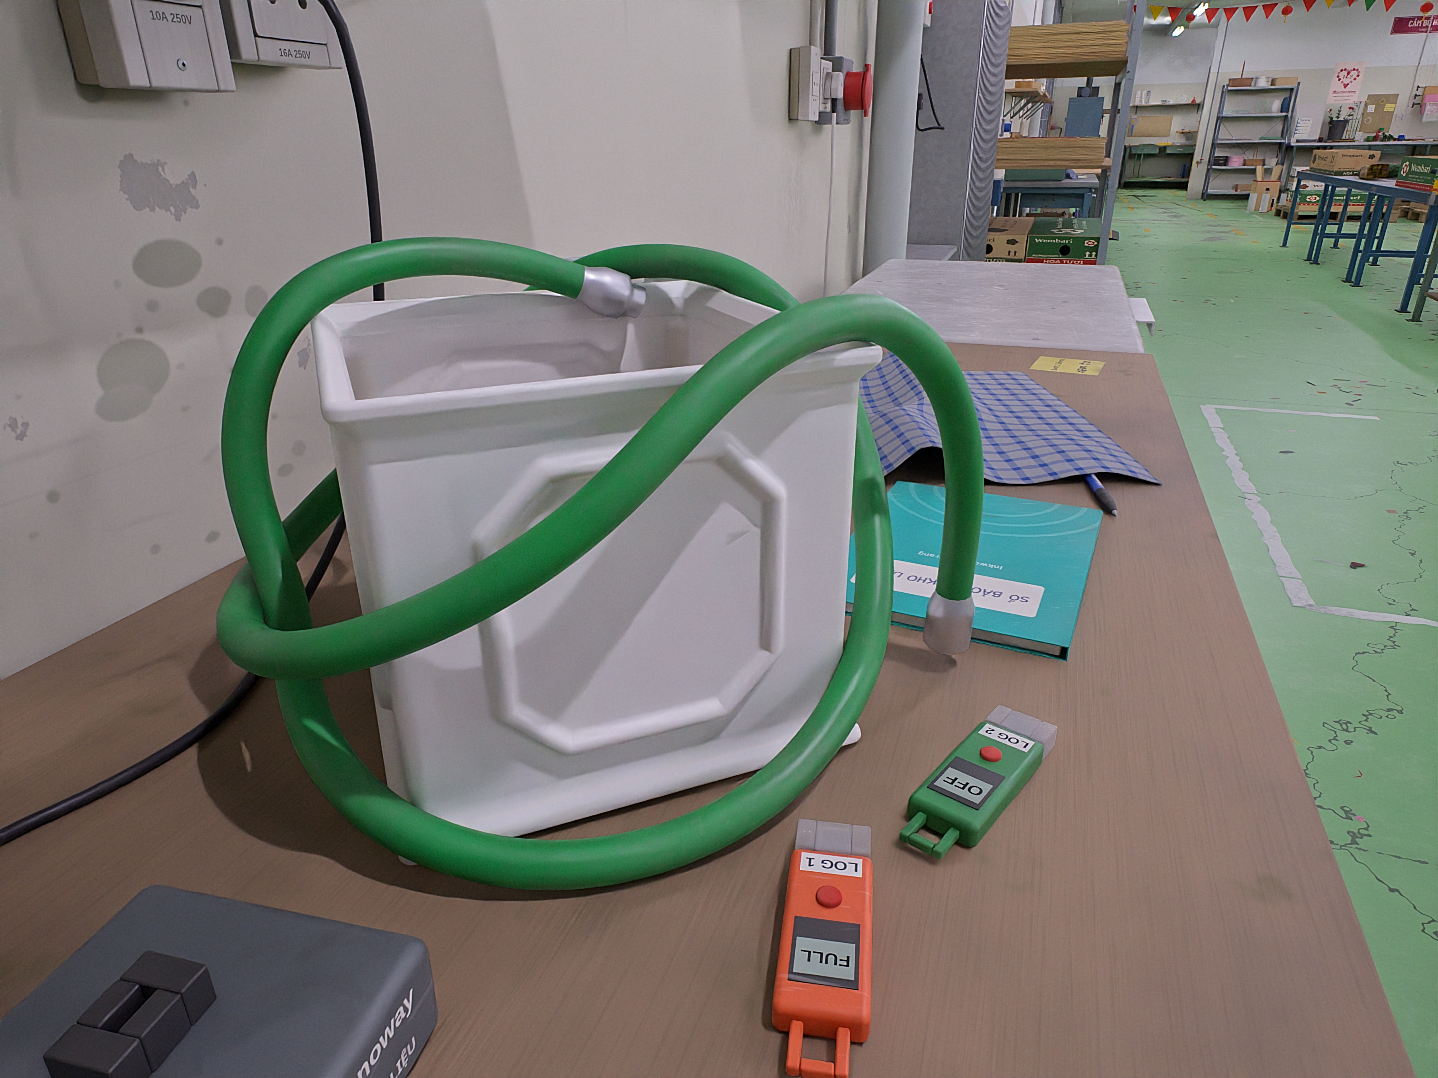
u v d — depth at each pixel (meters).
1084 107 17.742
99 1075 0.220
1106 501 0.673
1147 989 0.299
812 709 0.406
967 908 0.330
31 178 0.470
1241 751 0.412
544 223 0.938
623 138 1.080
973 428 0.407
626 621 0.351
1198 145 15.960
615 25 1.027
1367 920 1.418
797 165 1.788
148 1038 0.229
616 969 0.307
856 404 0.357
